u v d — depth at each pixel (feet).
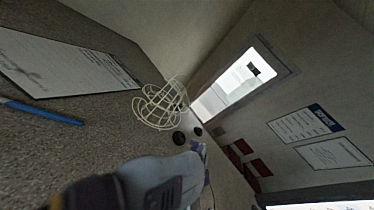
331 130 4.282
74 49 1.021
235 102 5.753
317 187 0.892
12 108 0.554
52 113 0.614
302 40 3.917
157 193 0.246
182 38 3.133
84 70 0.952
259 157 6.089
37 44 0.820
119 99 1.030
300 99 4.421
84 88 0.850
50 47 0.873
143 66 1.848
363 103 3.738
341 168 4.537
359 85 3.658
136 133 0.931
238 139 6.171
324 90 4.037
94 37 1.363
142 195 0.229
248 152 6.090
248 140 6.085
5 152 0.470
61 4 1.311
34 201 0.446
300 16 3.786
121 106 0.996
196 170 0.352
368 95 3.644
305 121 4.558
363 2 3.008
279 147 5.391
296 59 4.124
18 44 0.739
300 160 5.134
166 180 0.273
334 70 3.790
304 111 4.469
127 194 0.216
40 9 1.052
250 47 4.685
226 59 5.290
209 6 2.864
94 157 0.640
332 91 3.957
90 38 1.296
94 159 0.635
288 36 4.047
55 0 1.280
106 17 1.676
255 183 5.598
